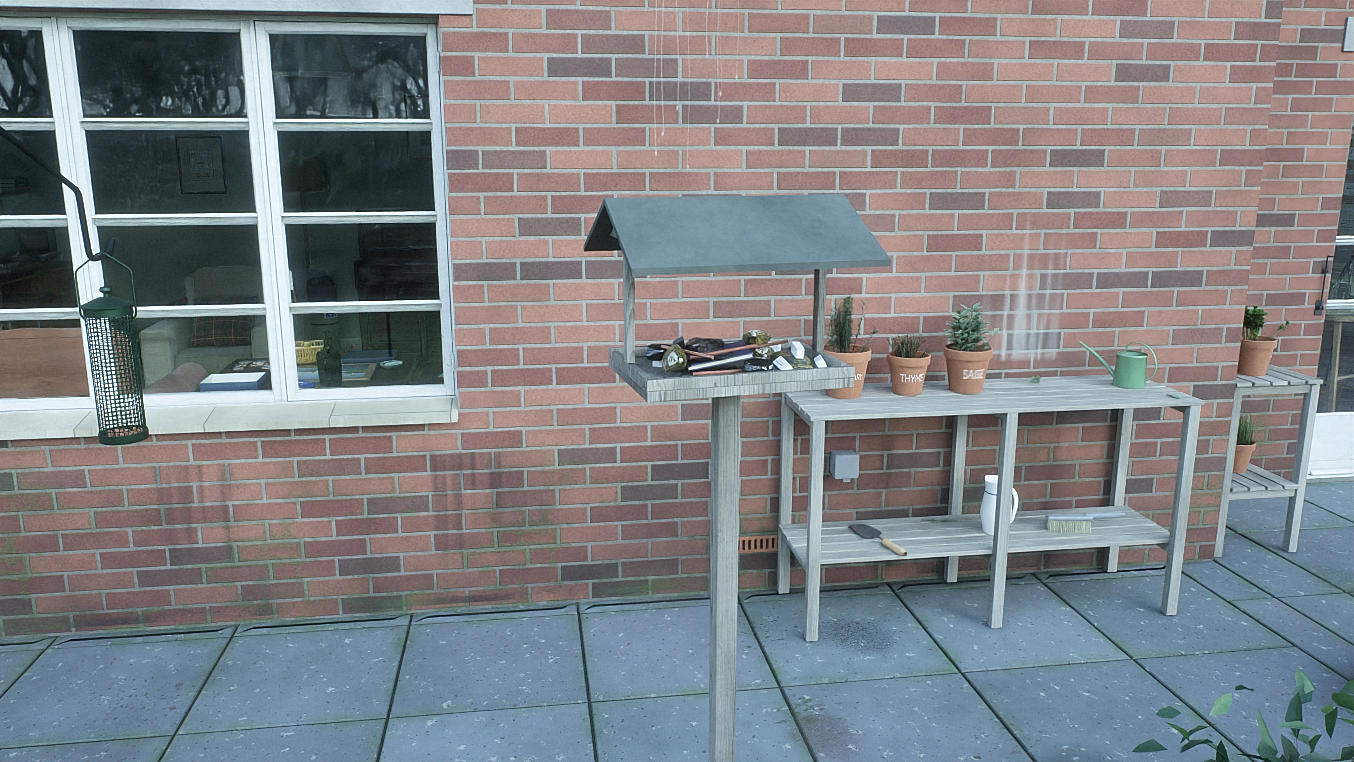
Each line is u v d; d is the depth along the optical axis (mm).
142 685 3176
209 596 3554
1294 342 4872
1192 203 3772
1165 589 3641
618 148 3422
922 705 3060
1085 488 3970
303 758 2799
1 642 3451
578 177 3423
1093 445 3934
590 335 3548
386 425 3513
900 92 3520
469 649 3402
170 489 3453
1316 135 4652
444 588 3674
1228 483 4084
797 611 3675
